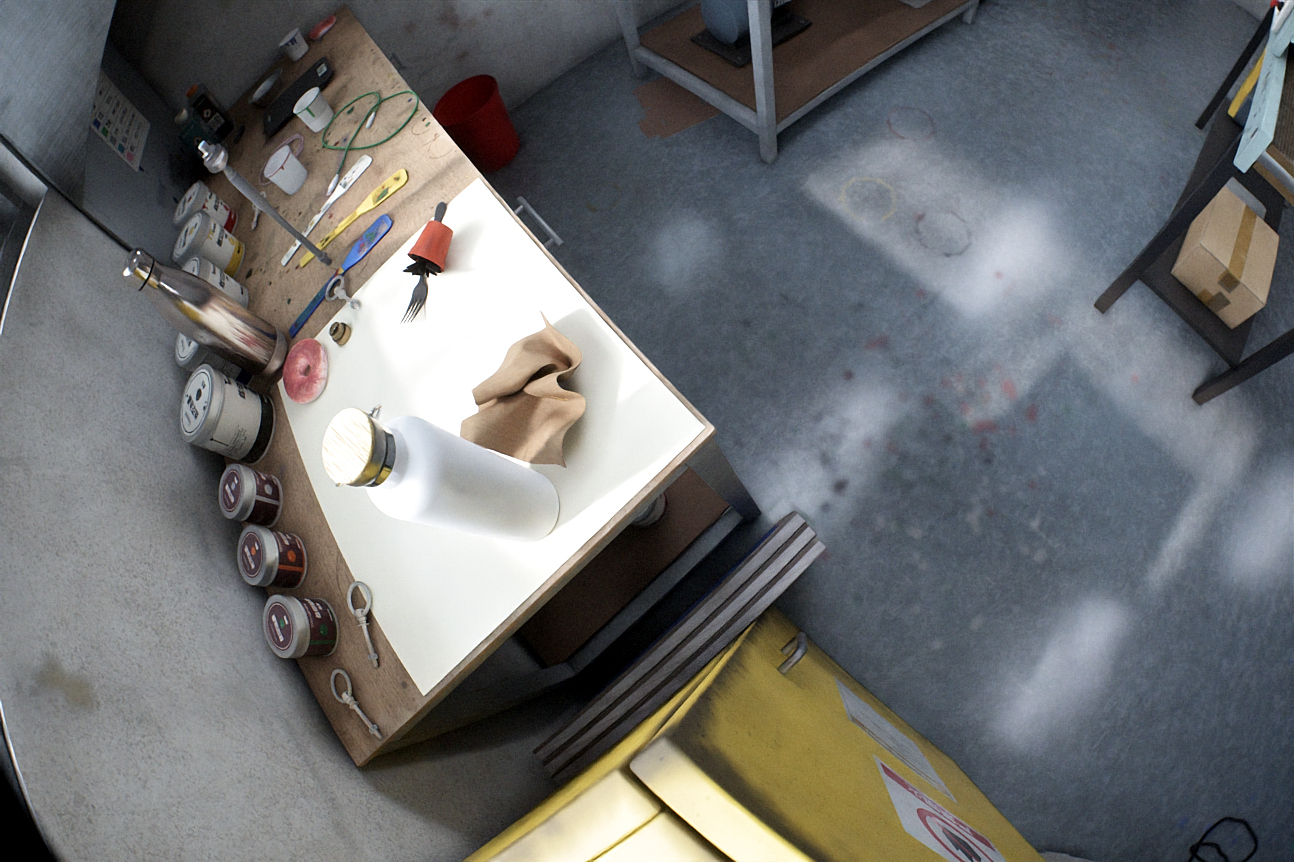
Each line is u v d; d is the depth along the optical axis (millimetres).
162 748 150
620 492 495
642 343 1460
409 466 287
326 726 386
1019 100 1803
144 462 347
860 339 1442
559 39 1811
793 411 1372
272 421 528
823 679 712
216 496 467
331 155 733
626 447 512
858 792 314
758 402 1384
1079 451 1293
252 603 416
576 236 1611
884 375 1400
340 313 590
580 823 177
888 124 1749
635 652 1146
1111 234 1557
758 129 1578
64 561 149
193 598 320
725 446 1343
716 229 1595
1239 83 1948
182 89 747
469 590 455
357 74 837
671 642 721
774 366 1421
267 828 196
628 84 1889
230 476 430
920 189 1633
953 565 1204
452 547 473
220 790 180
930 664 1112
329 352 567
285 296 615
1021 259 1525
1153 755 936
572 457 509
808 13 1791
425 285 593
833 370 1411
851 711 629
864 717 660
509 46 1664
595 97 1872
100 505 237
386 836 320
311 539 473
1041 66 1894
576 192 1683
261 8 830
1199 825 801
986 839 406
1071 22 2049
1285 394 1306
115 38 442
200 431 401
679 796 187
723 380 1410
